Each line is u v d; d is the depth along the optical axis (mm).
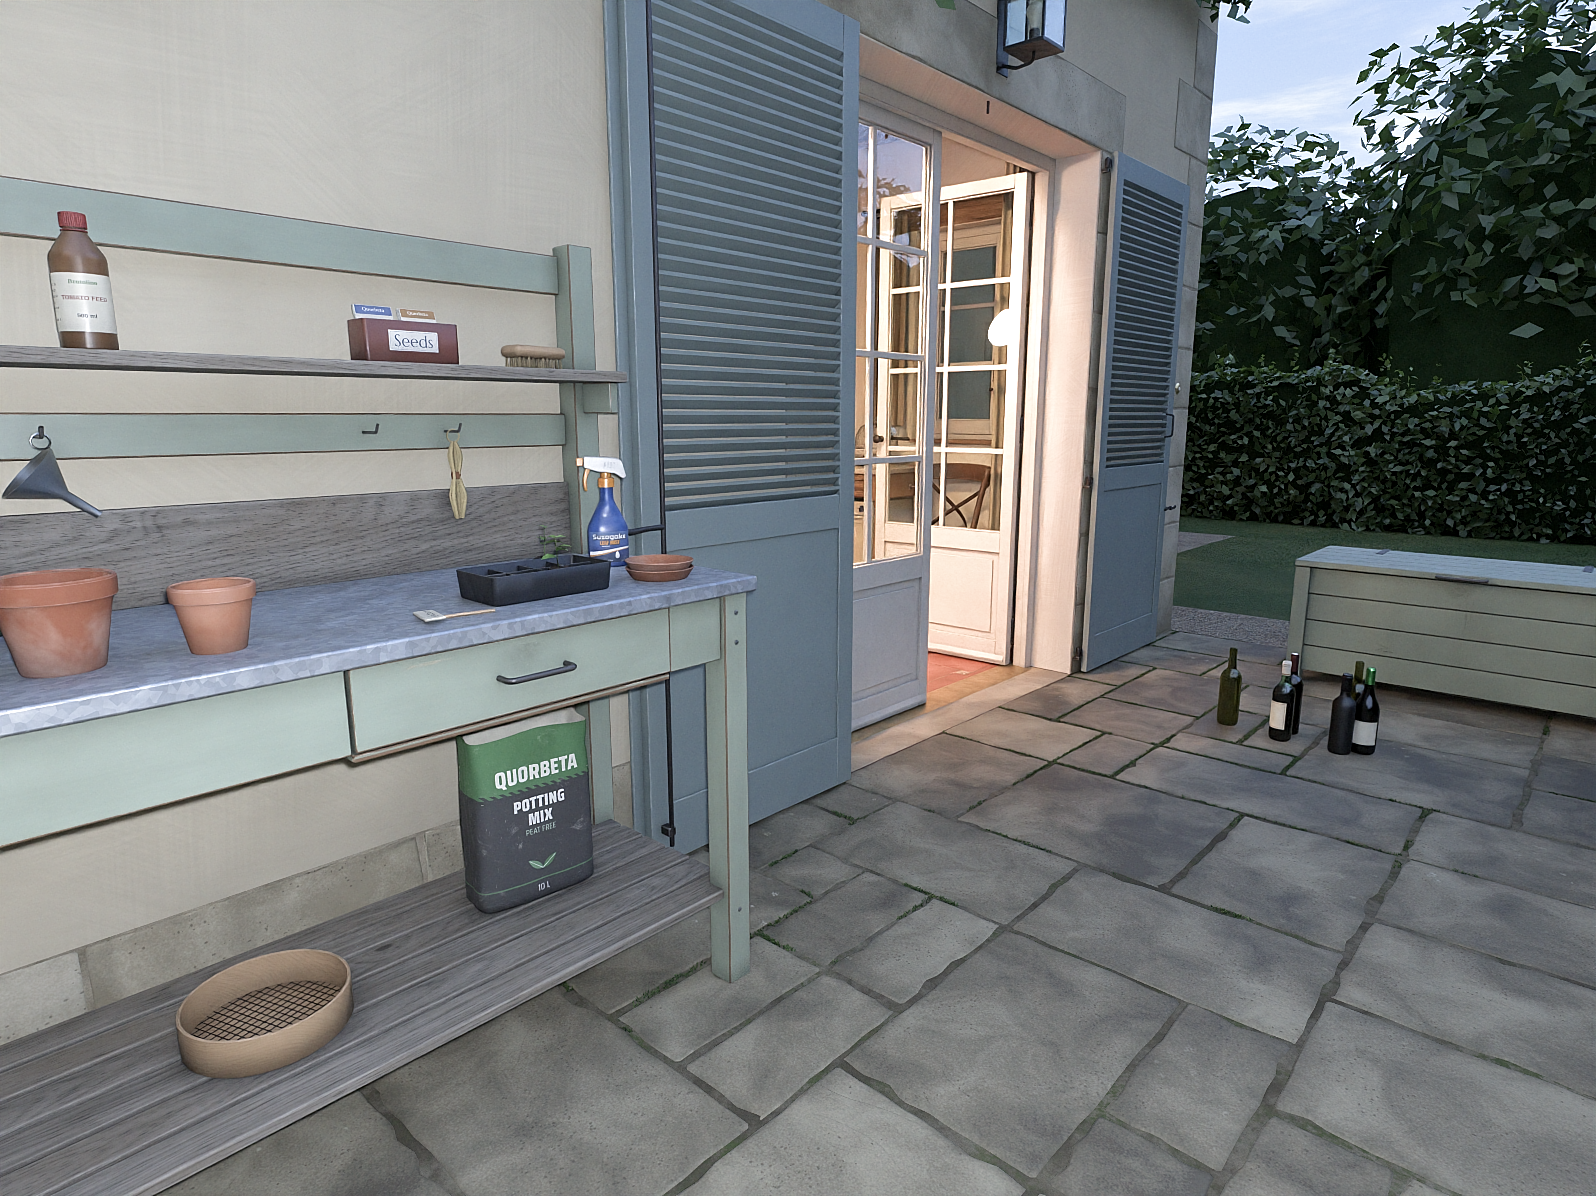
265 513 1607
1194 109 4415
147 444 1469
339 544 1706
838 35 2485
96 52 1395
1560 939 2085
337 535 1701
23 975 1471
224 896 1680
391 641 1271
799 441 2580
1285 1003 1858
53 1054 1400
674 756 2389
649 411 2178
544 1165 1456
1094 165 3819
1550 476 8516
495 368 1726
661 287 2158
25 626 1064
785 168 2420
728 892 1878
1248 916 2184
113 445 1436
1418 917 2178
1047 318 4043
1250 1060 1693
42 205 1338
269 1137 1512
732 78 2258
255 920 1721
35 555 1382
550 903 1833
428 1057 1701
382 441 1741
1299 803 2815
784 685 2674
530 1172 1442
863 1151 1484
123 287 1456
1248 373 10303
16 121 1338
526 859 1812
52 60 1359
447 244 1785
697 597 1681
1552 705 3503
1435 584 3700
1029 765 3122
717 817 1867
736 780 1850
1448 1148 1491
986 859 2461
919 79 2993
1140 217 4037
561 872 1868
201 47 1491
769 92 2354
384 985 1569
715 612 1761
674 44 2098
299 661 1184
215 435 1537
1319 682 4093
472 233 1864
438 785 1965
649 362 2159
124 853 1556
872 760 3163
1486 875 2376
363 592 1617
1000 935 2103
